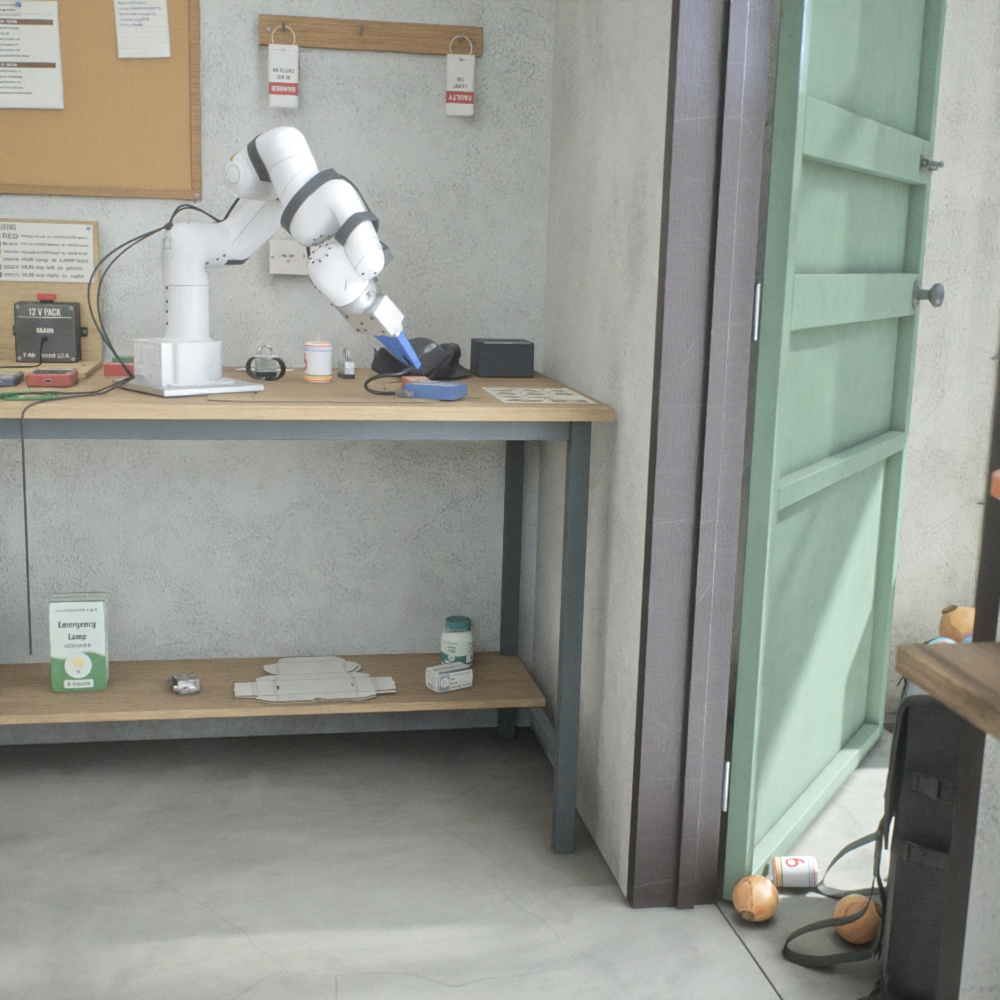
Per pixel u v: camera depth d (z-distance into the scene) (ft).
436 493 9.843
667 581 7.164
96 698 8.743
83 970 6.717
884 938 6.709
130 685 9.015
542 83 9.414
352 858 8.023
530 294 9.685
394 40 9.121
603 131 8.051
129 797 8.802
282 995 6.546
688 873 7.477
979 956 3.877
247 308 9.352
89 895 7.481
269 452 9.570
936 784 6.239
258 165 7.125
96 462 9.370
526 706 8.988
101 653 8.851
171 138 9.016
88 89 8.866
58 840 8.148
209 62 9.001
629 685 7.541
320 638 9.898
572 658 7.932
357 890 7.629
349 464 9.688
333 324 9.477
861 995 6.695
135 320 9.234
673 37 6.688
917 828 6.405
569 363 8.961
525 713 10.298
